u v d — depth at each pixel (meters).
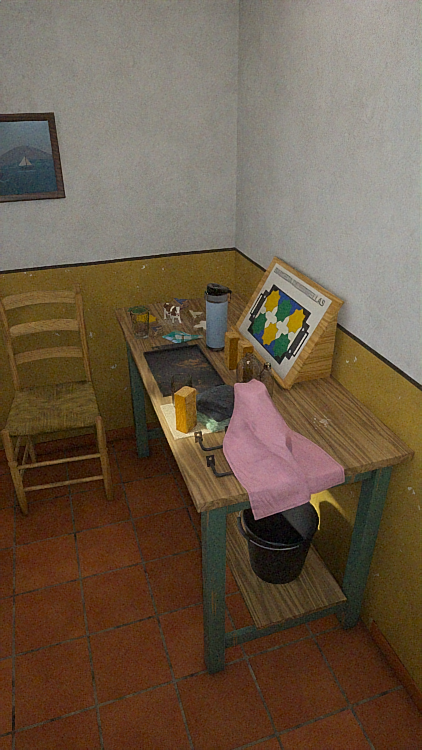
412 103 1.193
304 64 1.621
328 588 1.777
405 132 1.232
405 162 1.251
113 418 2.745
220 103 2.160
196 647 1.762
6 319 2.260
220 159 2.273
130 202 2.240
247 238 2.322
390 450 1.408
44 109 1.970
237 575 1.829
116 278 2.384
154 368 1.826
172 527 2.250
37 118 1.964
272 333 1.851
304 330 1.696
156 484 2.496
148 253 2.375
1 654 1.740
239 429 1.376
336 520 1.923
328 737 1.507
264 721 1.549
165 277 2.458
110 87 2.005
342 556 1.923
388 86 1.261
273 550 1.674
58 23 1.853
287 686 1.641
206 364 1.849
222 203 2.372
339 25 1.409
